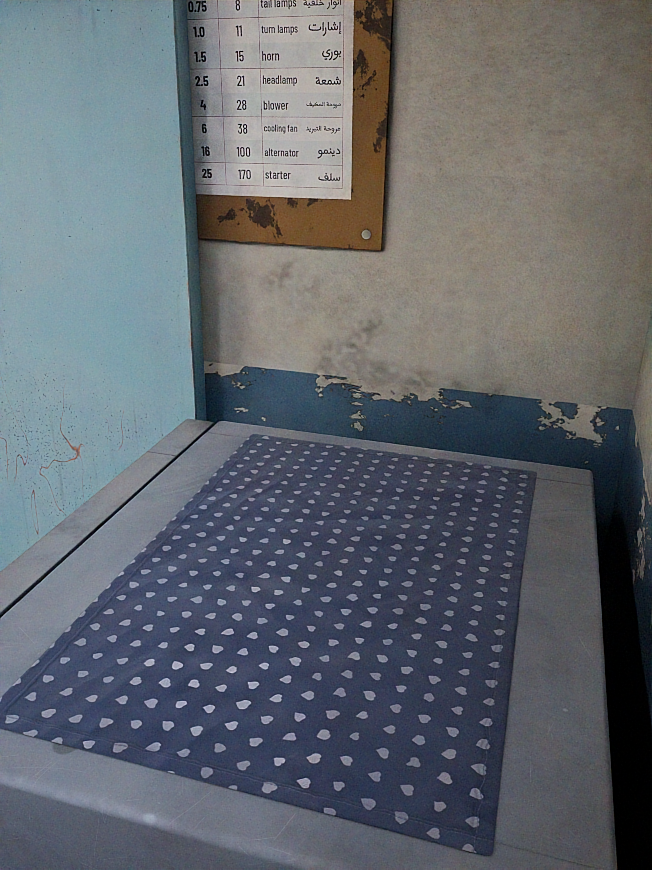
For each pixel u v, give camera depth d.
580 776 0.435
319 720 0.470
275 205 0.896
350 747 0.451
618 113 0.768
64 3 0.833
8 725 0.461
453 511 0.712
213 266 0.956
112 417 1.026
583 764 0.443
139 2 0.810
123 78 0.846
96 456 1.059
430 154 0.833
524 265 0.850
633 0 0.729
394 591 0.594
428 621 0.561
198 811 0.409
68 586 0.594
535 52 0.769
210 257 0.952
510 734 0.463
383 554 0.642
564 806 0.416
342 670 0.511
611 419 0.888
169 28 0.812
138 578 0.604
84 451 1.062
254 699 0.485
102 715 0.470
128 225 0.912
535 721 0.473
